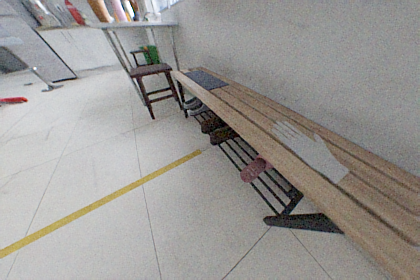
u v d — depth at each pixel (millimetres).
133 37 2193
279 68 396
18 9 1384
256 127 340
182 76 694
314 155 261
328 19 245
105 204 537
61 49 1761
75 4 1792
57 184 604
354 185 210
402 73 195
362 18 206
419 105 192
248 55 484
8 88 1864
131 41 2217
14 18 1349
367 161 249
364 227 162
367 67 228
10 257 389
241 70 559
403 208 185
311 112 367
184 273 378
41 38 1590
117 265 388
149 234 458
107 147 809
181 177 649
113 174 655
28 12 1535
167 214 514
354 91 260
